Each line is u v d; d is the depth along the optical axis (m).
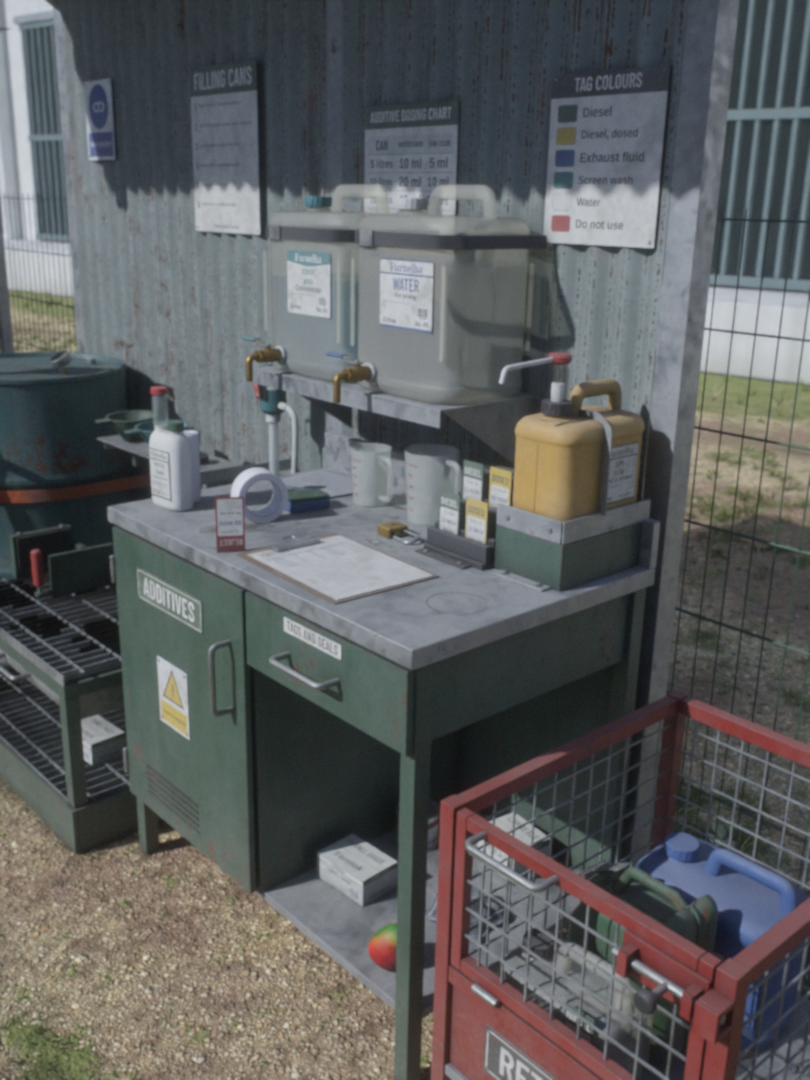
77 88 3.359
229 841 2.150
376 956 1.914
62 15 3.344
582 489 1.823
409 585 1.849
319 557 1.969
